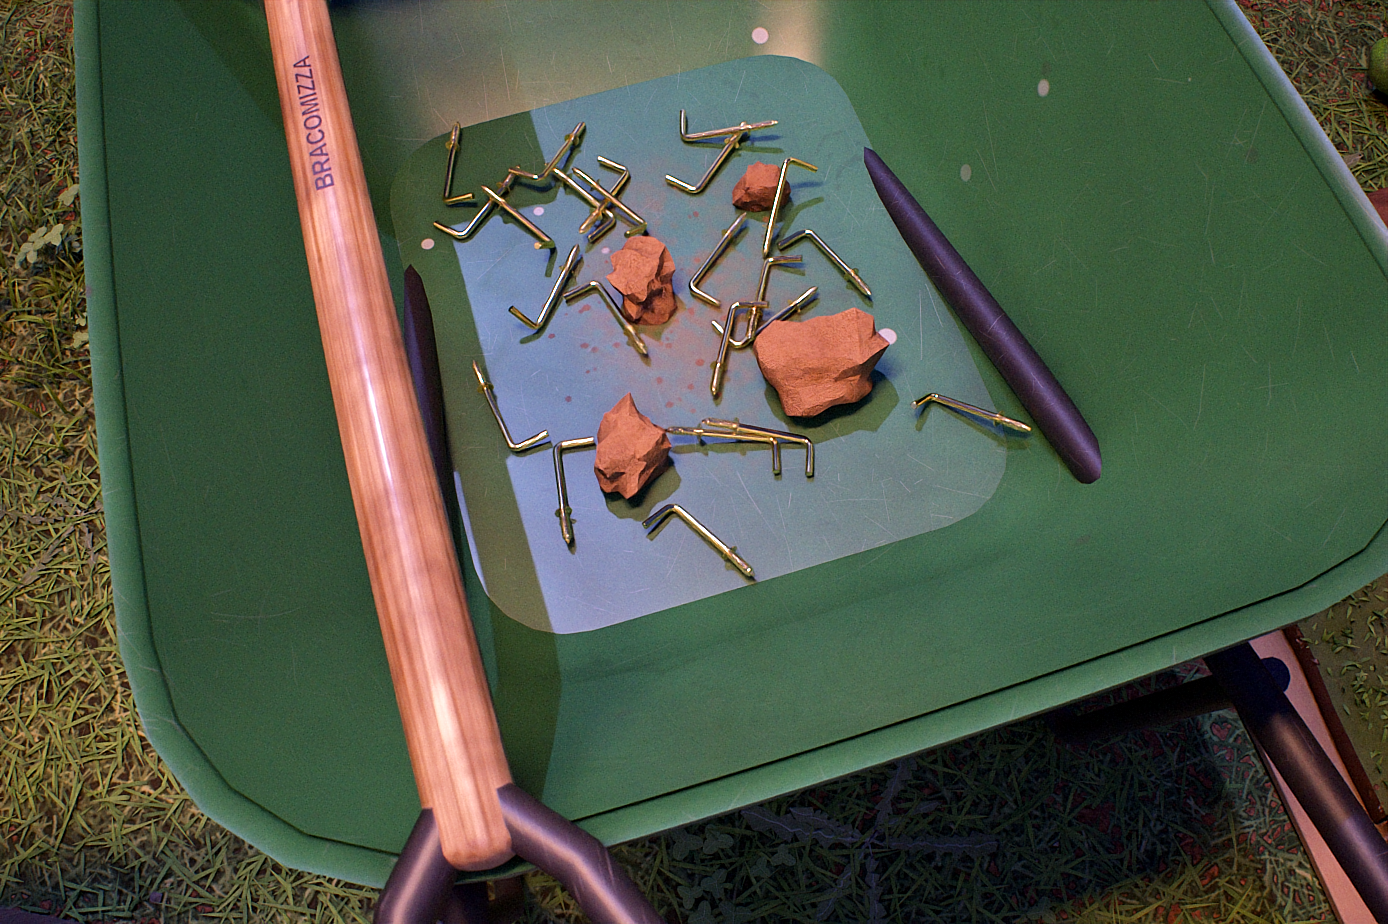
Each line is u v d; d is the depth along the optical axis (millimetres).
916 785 1061
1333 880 995
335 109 600
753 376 848
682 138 932
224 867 1045
